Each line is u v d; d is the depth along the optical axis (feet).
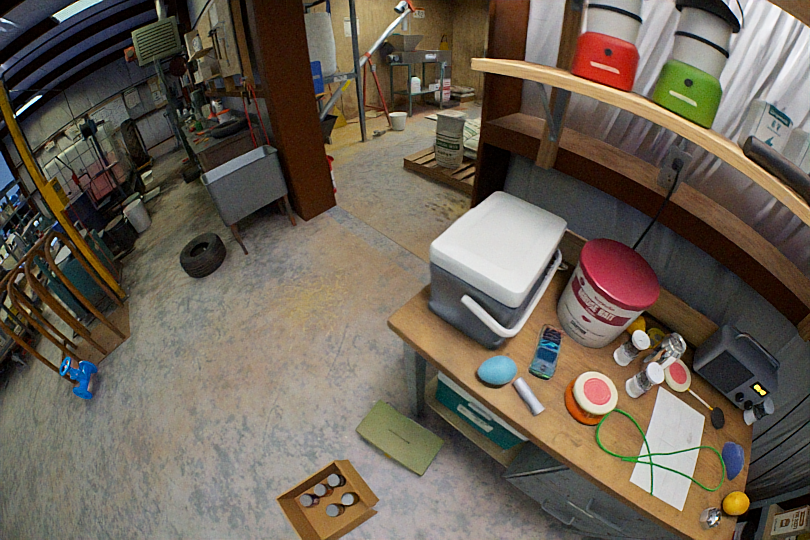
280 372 4.735
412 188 9.131
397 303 5.875
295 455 3.702
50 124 8.579
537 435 1.479
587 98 2.047
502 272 1.510
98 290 5.522
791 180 0.422
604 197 2.505
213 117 8.072
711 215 1.433
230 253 7.093
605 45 0.869
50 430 2.445
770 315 1.365
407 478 3.542
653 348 1.573
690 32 0.552
